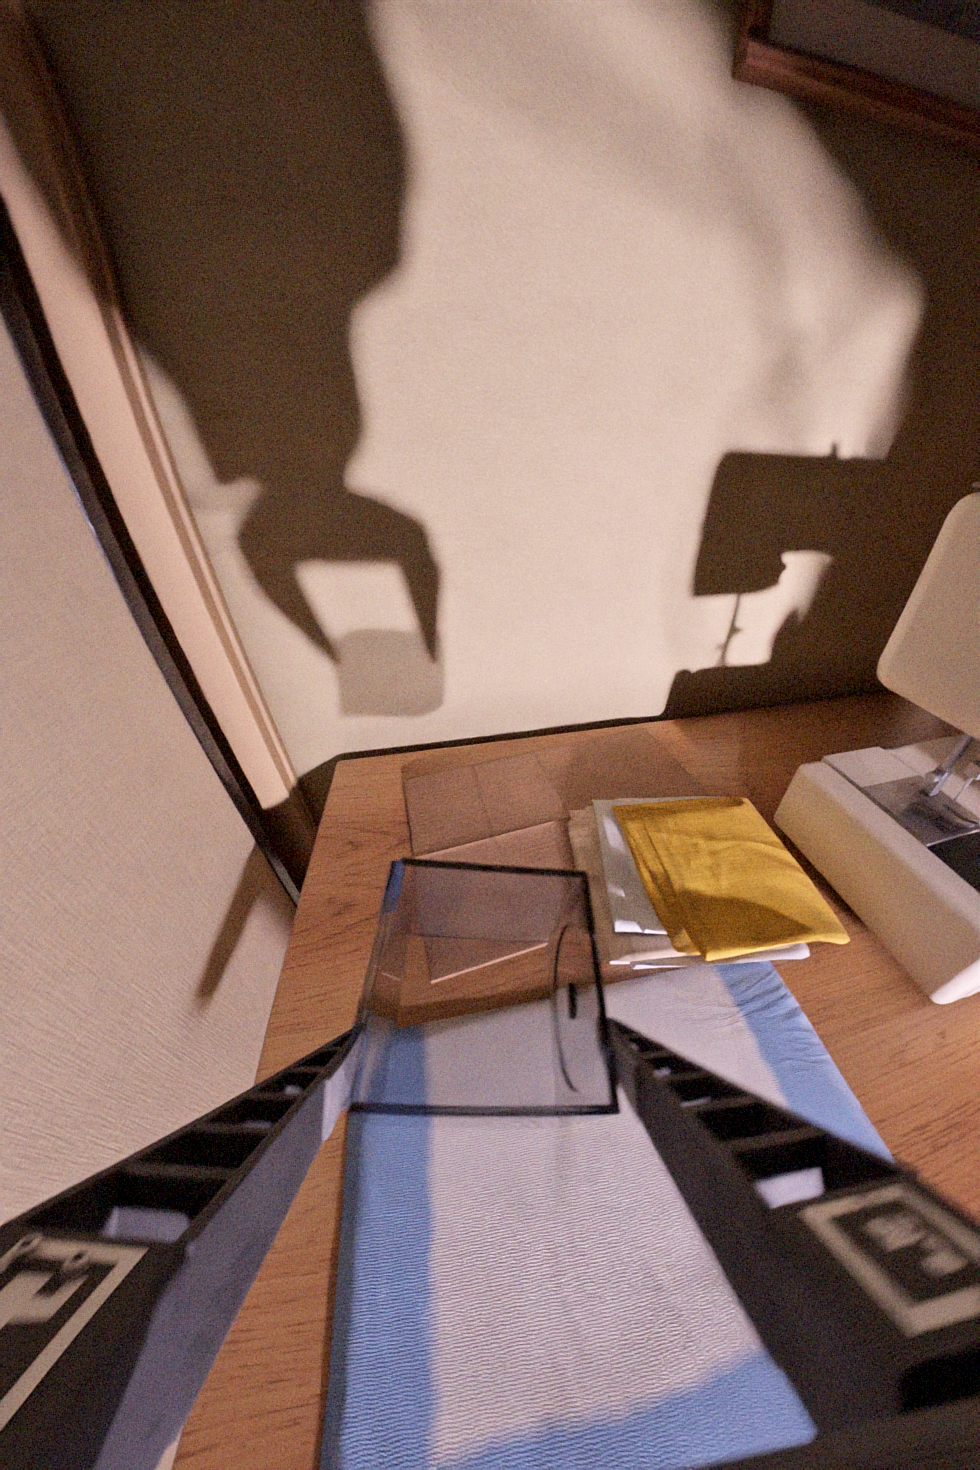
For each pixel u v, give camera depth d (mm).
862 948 271
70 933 199
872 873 267
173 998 266
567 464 350
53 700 208
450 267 263
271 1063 219
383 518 345
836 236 286
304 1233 161
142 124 190
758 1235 51
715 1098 89
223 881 349
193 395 272
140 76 180
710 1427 114
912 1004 238
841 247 290
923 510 440
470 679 450
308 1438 113
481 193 243
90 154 191
